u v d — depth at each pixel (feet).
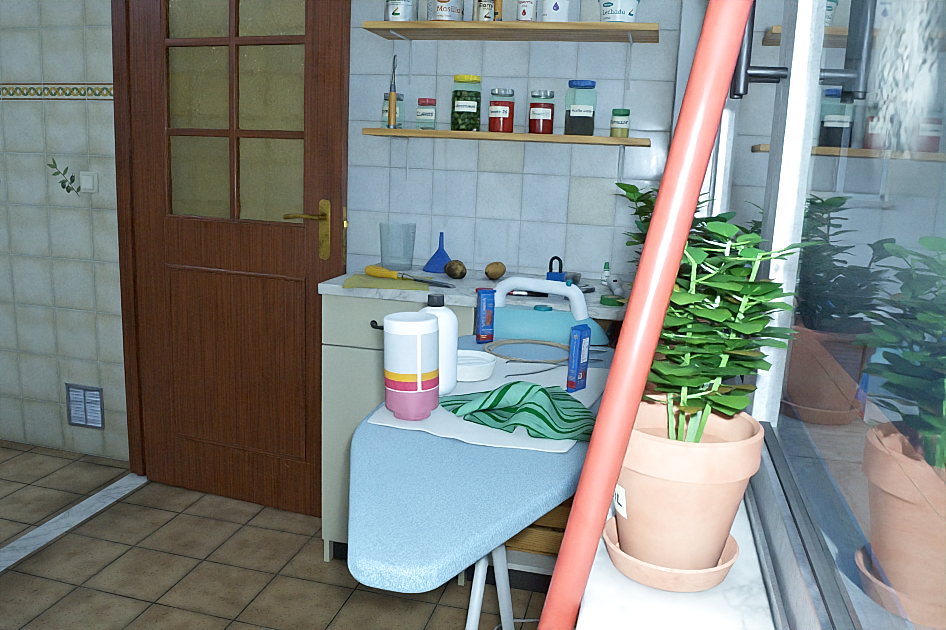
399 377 3.602
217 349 8.661
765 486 1.942
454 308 6.847
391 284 7.126
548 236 8.096
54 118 9.272
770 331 1.615
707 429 1.803
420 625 6.738
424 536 2.575
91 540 7.869
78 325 9.739
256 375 8.549
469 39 7.845
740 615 1.537
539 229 8.105
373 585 2.407
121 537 7.971
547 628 1.563
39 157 9.426
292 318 8.267
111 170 9.209
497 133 7.339
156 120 8.397
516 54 7.830
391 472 3.086
